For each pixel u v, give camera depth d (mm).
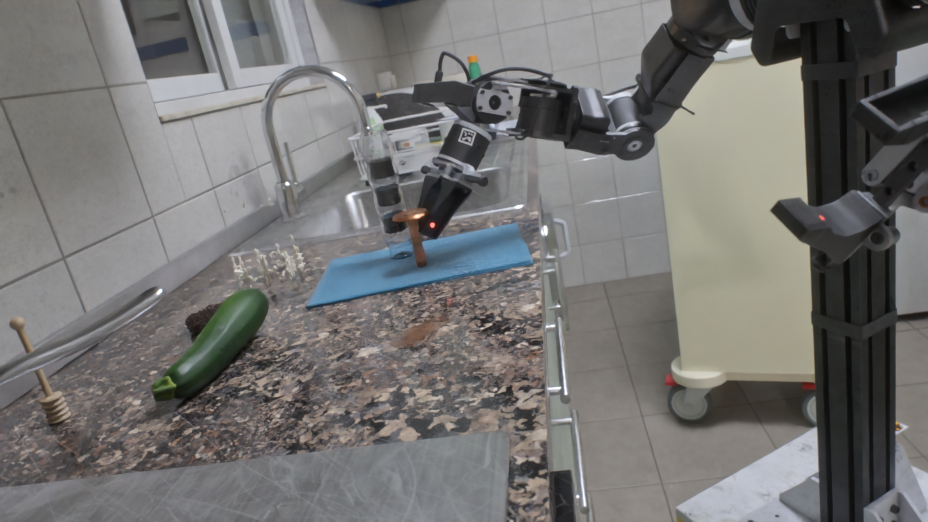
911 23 573
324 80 1914
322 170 1731
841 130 660
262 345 707
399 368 587
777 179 1555
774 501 900
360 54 2356
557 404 1249
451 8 2757
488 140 849
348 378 588
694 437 1832
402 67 2853
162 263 1010
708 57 825
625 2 2685
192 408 592
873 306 704
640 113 903
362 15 2473
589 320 2704
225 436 530
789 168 1536
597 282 3082
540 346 574
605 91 2804
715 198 1624
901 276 2138
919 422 1705
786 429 1786
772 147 1534
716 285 1700
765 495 928
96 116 914
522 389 509
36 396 695
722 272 1682
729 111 1542
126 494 465
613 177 2918
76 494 478
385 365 599
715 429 1847
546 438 441
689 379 1787
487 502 381
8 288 726
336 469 443
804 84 676
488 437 444
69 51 881
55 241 804
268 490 435
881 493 782
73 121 868
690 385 1792
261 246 1164
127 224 943
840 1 590
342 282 858
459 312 687
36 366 428
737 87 1518
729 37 792
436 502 390
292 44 1846
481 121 849
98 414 619
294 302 828
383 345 643
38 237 779
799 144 1510
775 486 941
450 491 397
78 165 864
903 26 569
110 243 901
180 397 600
